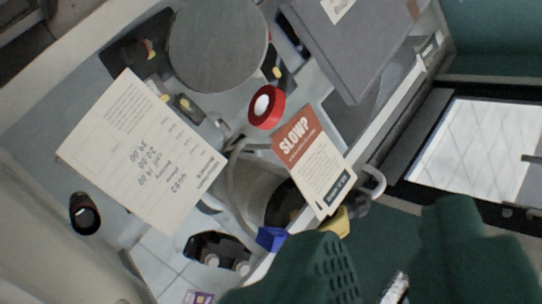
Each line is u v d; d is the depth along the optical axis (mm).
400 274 1551
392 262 1655
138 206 463
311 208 679
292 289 53
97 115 425
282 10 614
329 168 697
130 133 456
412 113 2504
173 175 499
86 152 415
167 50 462
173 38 461
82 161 411
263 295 51
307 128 657
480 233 53
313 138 667
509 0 2189
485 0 2306
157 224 481
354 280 78
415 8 818
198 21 462
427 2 852
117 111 444
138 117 464
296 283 55
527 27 2229
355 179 747
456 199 67
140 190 465
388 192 2048
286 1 594
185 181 512
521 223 1503
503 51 2481
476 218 59
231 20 460
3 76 971
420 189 1965
